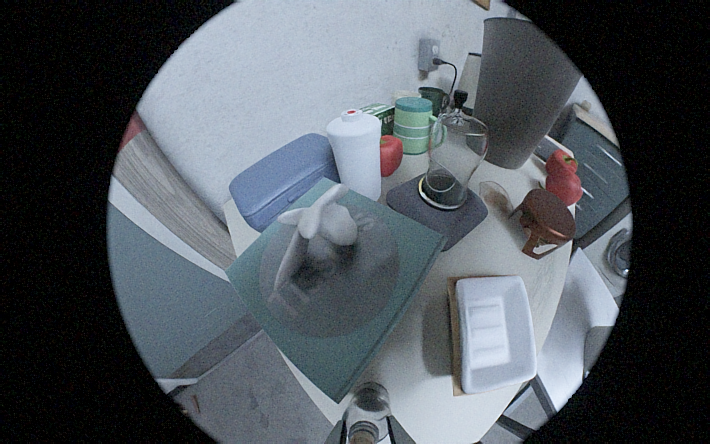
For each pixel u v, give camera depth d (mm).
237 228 286
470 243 237
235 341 684
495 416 106
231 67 188
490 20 146
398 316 82
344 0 199
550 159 293
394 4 250
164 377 375
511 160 305
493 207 271
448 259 226
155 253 249
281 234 116
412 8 277
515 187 297
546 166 314
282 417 541
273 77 253
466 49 511
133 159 124
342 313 85
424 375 150
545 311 164
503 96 219
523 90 181
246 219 214
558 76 123
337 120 184
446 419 117
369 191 246
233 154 297
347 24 249
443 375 147
